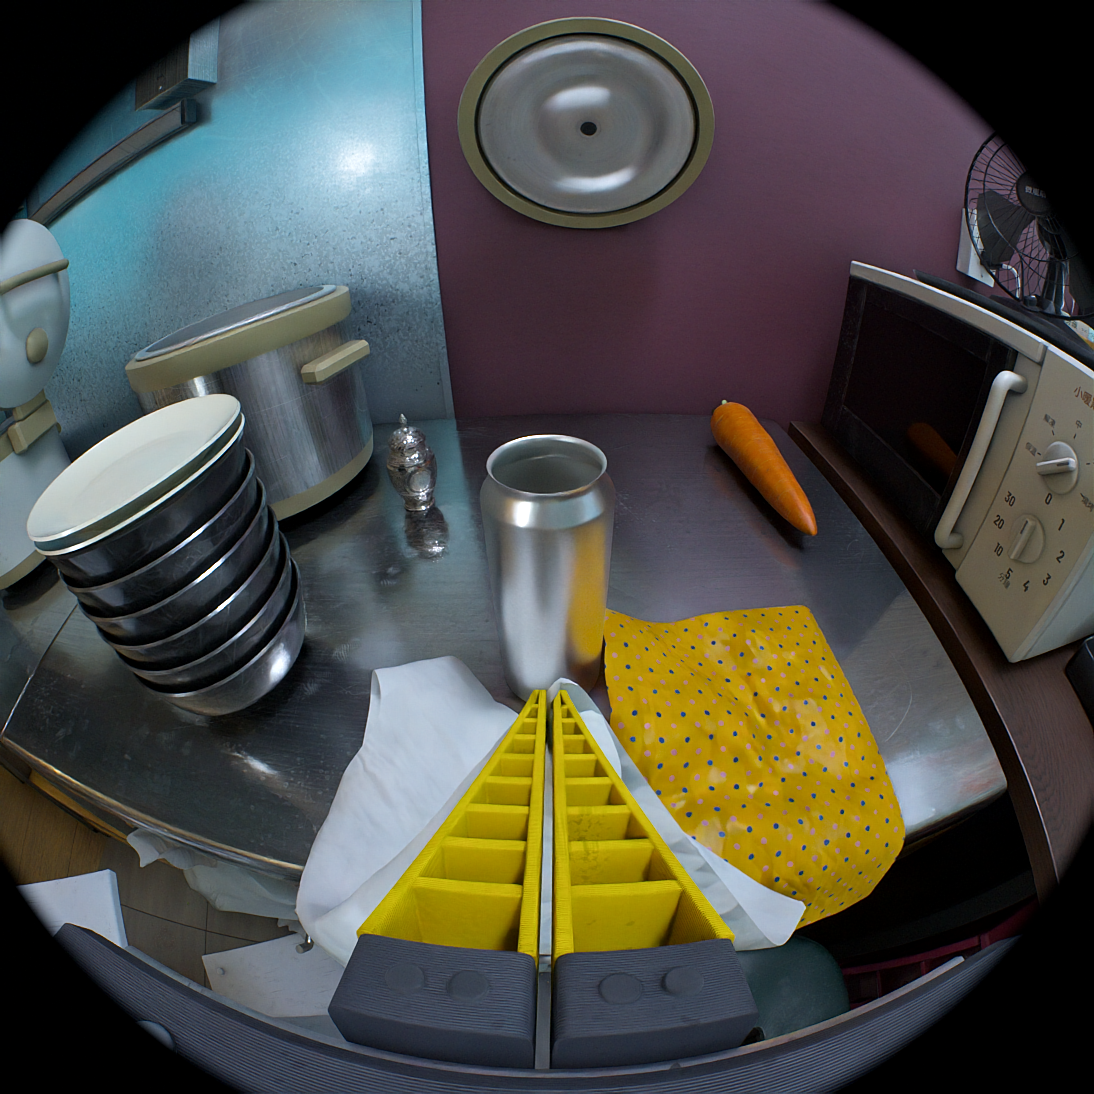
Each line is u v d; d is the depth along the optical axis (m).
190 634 0.208
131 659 0.209
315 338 0.390
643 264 0.526
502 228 0.499
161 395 0.330
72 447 0.659
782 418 0.658
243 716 0.292
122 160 0.314
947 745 0.236
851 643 0.324
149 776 0.240
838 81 0.301
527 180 0.424
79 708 0.274
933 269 0.458
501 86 0.307
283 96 0.341
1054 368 0.185
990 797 0.195
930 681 0.282
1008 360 0.239
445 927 0.051
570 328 0.587
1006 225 0.239
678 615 0.362
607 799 0.082
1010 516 0.265
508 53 0.268
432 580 0.403
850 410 0.528
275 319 0.342
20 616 0.357
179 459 0.214
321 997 0.575
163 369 0.310
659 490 0.501
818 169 0.404
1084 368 0.152
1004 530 0.273
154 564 0.179
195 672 0.221
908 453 0.424
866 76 0.279
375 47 0.314
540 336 0.595
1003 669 0.273
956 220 0.391
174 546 0.190
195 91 0.287
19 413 0.324
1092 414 0.153
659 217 0.483
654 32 0.305
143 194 0.384
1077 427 0.172
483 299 0.561
